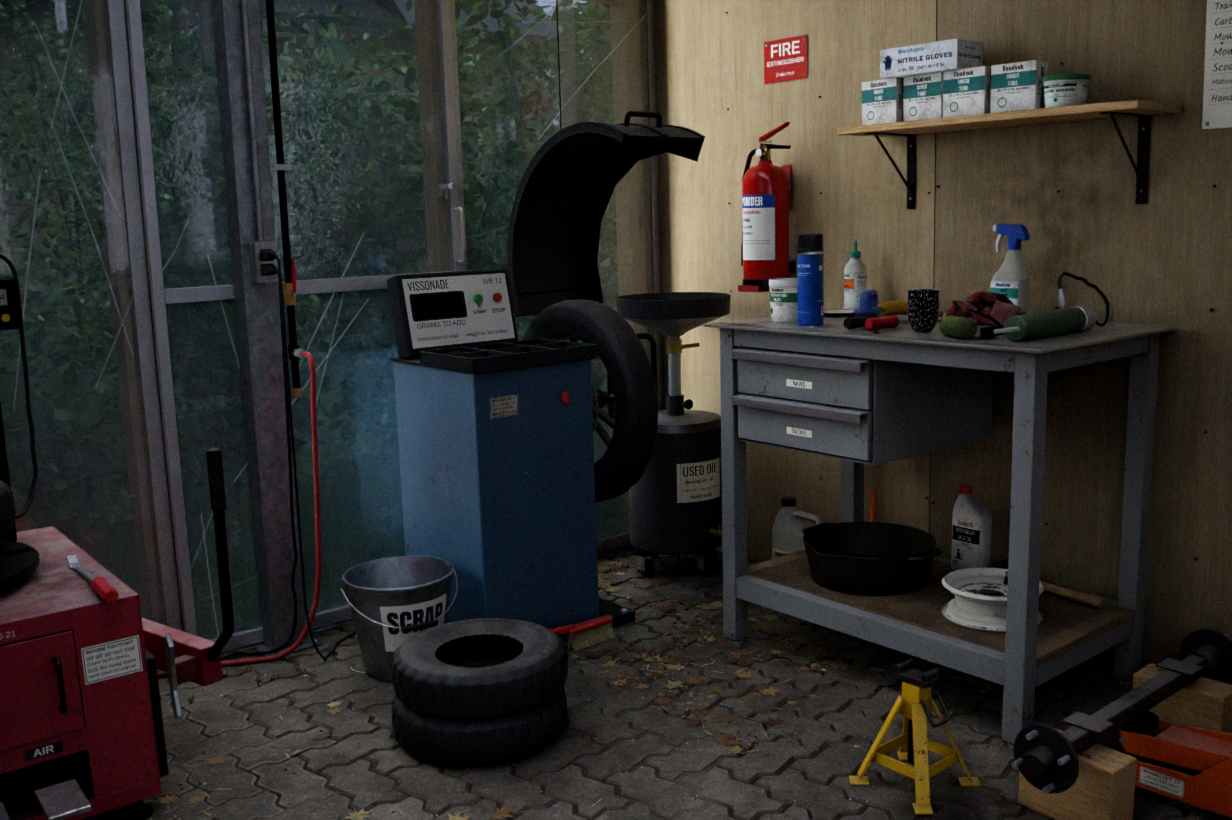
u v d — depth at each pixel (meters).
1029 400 2.353
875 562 2.895
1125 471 2.738
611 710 2.763
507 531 3.068
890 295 3.328
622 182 4.062
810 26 3.425
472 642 2.822
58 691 2.136
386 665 2.956
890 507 3.429
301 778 2.452
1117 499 2.858
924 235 3.209
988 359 2.422
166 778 2.462
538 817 2.269
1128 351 2.593
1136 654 2.793
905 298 3.288
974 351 2.446
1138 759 2.423
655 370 3.997
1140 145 2.690
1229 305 2.582
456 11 5.364
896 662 3.003
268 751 2.584
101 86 2.878
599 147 3.428
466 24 5.091
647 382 3.213
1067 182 2.853
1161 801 2.258
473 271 3.366
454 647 2.810
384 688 2.928
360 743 2.616
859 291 3.282
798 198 3.553
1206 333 2.632
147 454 3.029
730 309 3.850
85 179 7.938
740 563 3.130
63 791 2.073
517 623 2.759
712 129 3.805
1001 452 3.105
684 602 3.525
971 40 3.009
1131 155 2.715
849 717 2.682
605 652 3.147
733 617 3.148
